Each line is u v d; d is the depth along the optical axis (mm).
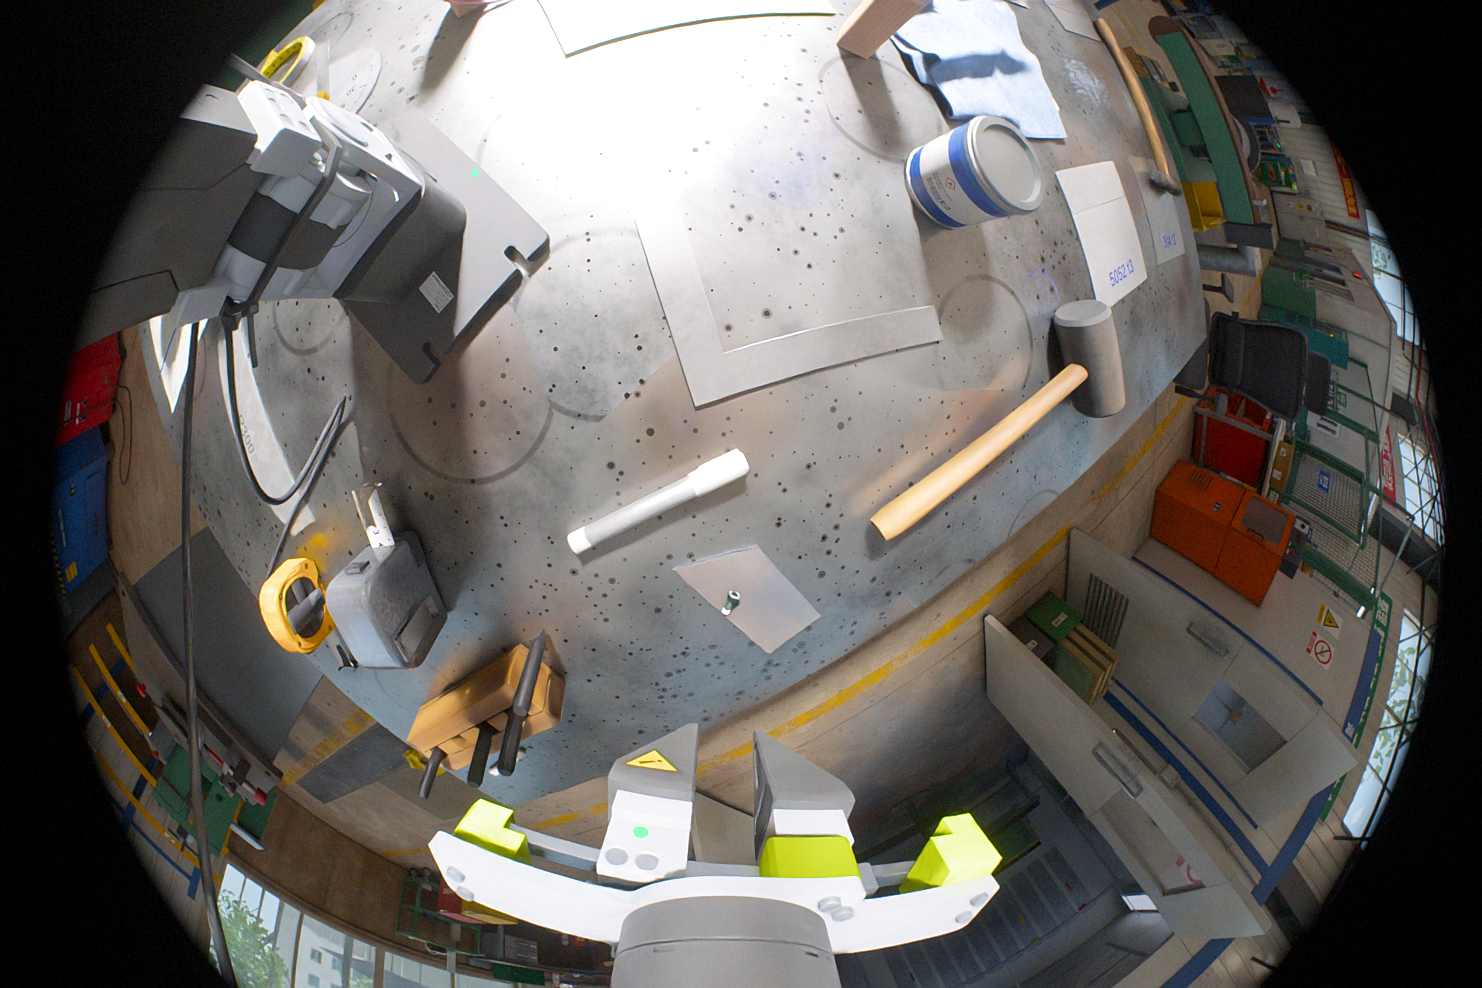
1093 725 1073
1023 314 276
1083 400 295
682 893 61
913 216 224
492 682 260
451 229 147
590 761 375
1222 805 650
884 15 100
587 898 61
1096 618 1762
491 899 60
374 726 1236
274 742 319
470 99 115
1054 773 1533
